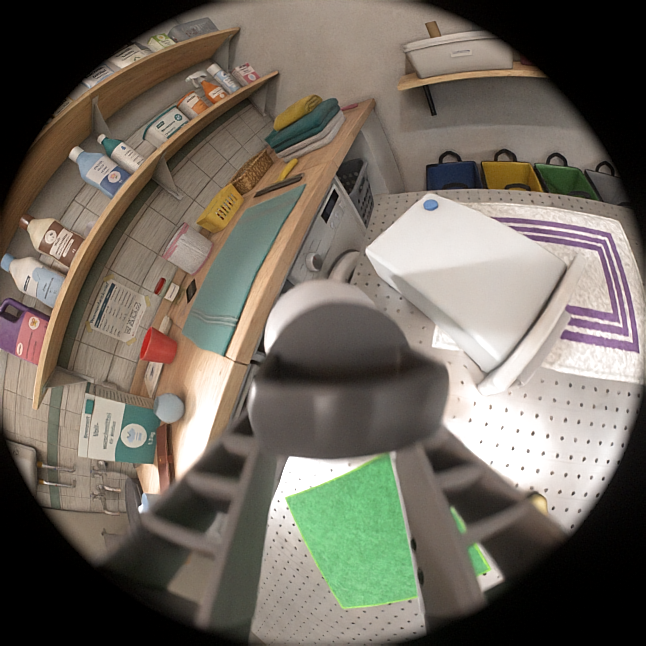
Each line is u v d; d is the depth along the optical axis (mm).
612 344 111
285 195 539
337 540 227
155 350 476
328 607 152
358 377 66
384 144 885
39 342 268
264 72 638
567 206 199
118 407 363
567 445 121
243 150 882
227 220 733
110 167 355
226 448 53
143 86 337
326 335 63
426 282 252
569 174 431
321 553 223
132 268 614
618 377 92
